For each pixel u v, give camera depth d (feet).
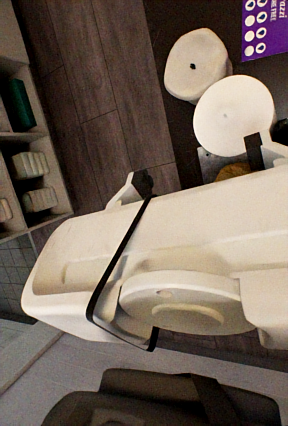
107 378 0.259
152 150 4.507
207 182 1.210
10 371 5.770
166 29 1.097
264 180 0.361
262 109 0.654
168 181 4.541
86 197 5.598
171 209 0.419
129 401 0.198
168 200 0.438
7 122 4.307
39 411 4.709
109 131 4.809
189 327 0.365
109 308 0.347
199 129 0.753
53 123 5.404
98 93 4.675
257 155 0.474
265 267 0.289
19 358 6.150
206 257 0.337
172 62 0.920
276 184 0.346
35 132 5.170
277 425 0.223
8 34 4.408
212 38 0.829
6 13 4.419
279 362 4.517
